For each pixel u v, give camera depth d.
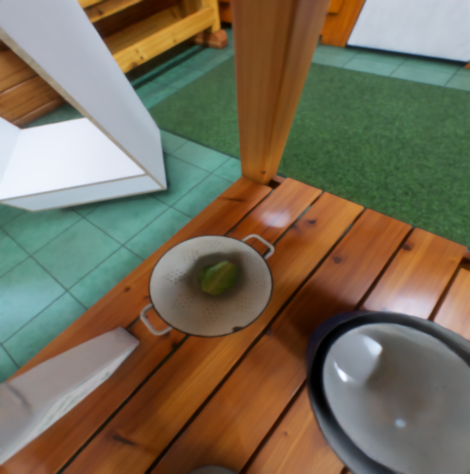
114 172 0.566
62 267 0.681
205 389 0.326
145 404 0.325
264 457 0.284
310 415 0.299
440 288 0.359
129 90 0.587
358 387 0.301
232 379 0.329
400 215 0.638
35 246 0.731
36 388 0.207
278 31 0.184
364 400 0.284
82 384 0.238
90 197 0.641
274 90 0.242
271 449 0.287
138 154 0.508
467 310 0.340
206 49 1.295
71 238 0.731
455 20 0.842
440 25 0.874
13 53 0.899
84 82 0.354
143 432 0.310
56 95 1.110
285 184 0.497
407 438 0.240
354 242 0.413
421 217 0.628
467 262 0.406
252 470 0.280
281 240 0.431
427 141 0.763
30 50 0.250
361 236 0.417
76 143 0.643
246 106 0.291
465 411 0.235
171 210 0.743
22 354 0.568
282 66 0.212
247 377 0.328
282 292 0.382
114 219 0.751
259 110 0.285
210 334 0.266
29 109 1.069
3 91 0.959
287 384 0.319
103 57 0.470
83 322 0.394
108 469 0.295
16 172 0.608
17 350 0.574
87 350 0.284
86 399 0.336
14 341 0.586
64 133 0.675
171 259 0.348
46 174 0.590
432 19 0.871
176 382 0.335
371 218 0.433
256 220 0.459
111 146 0.619
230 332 0.262
